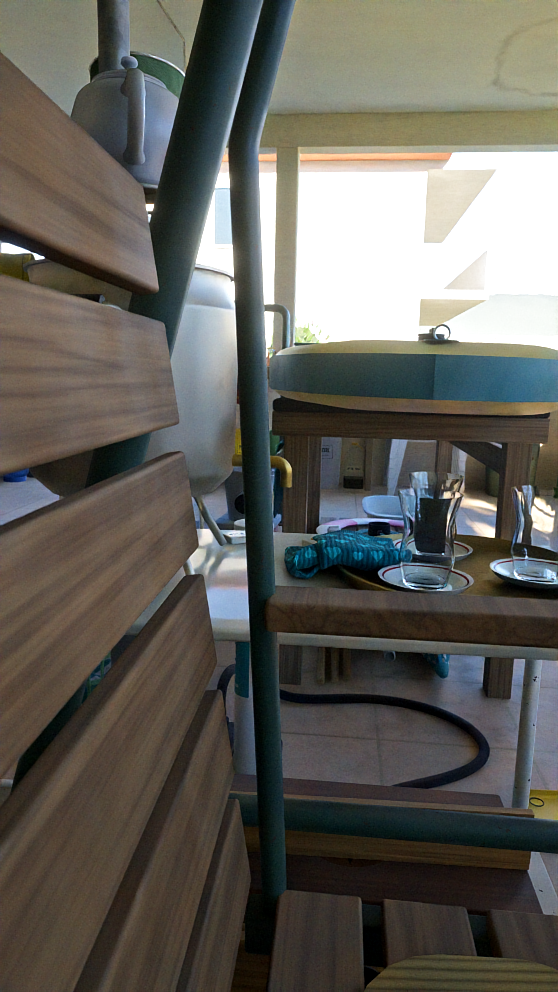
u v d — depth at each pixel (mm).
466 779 1390
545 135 4645
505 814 754
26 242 245
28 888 186
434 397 1030
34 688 201
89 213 296
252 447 416
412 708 1670
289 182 4864
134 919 256
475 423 1620
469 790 1353
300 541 865
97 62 926
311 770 1409
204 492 696
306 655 1986
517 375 1038
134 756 274
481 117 4667
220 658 1952
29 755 544
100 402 283
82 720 246
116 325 315
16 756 187
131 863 284
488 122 4667
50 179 258
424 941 432
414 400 1090
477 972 403
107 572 269
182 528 389
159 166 646
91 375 276
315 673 1868
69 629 229
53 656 215
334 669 1846
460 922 447
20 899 181
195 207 463
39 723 202
